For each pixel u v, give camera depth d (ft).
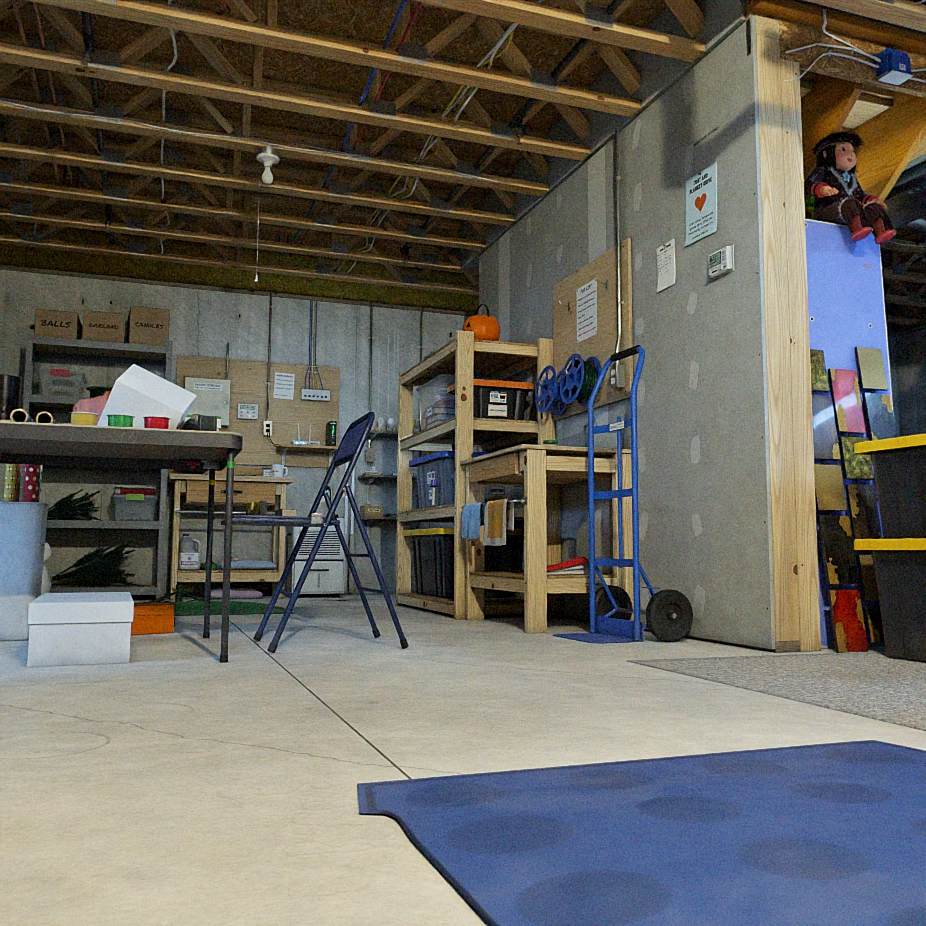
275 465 20.960
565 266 15.429
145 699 6.666
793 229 10.650
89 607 8.691
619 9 11.178
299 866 3.168
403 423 18.449
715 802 3.800
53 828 3.584
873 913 2.594
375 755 4.887
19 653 9.541
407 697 6.818
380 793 4.096
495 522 12.875
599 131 14.284
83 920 2.699
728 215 11.050
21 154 14.704
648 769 4.569
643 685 7.490
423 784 4.257
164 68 13.938
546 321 16.089
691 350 11.694
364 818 3.739
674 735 5.459
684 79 12.115
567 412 14.973
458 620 14.350
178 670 8.269
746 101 10.800
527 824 3.526
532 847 3.263
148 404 9.137
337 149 16.461
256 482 20.482
